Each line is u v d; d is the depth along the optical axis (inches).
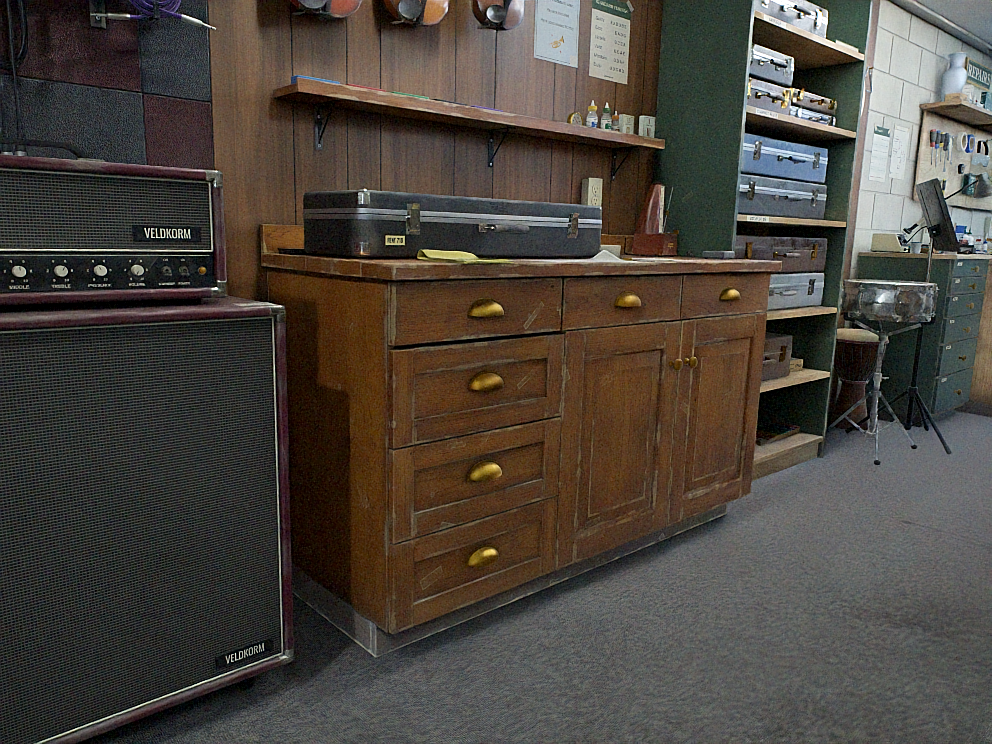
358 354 62.67
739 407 95.65
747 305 93.04
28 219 46.51
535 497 72.61
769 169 110.79
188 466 52.77
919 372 154.73
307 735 56.13
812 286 123.12
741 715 59.84
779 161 112.26
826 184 126.32
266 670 58.85
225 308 52.44
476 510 67.64
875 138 158.49
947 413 166.36
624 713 59.71
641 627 72.98
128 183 49.94
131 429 49.84
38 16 58.48
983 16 162.31
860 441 143.92
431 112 77.97
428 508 64.26
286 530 58.08
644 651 68.75
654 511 86.45
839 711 60.65
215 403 53.36
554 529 75.21
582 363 74.14
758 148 107.27
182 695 54.61
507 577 71.72
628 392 79.85
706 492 93.43
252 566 57.24
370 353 61.26
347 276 62.69
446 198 67.75
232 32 68.34
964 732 58.47
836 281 126.75
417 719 58.31
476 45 86.57
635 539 90.22
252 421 55.42
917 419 156.39
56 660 48.95
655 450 84.99
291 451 73.91
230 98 69.12
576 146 99.88
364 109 77.09
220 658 56.52
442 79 84.19
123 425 49.46
